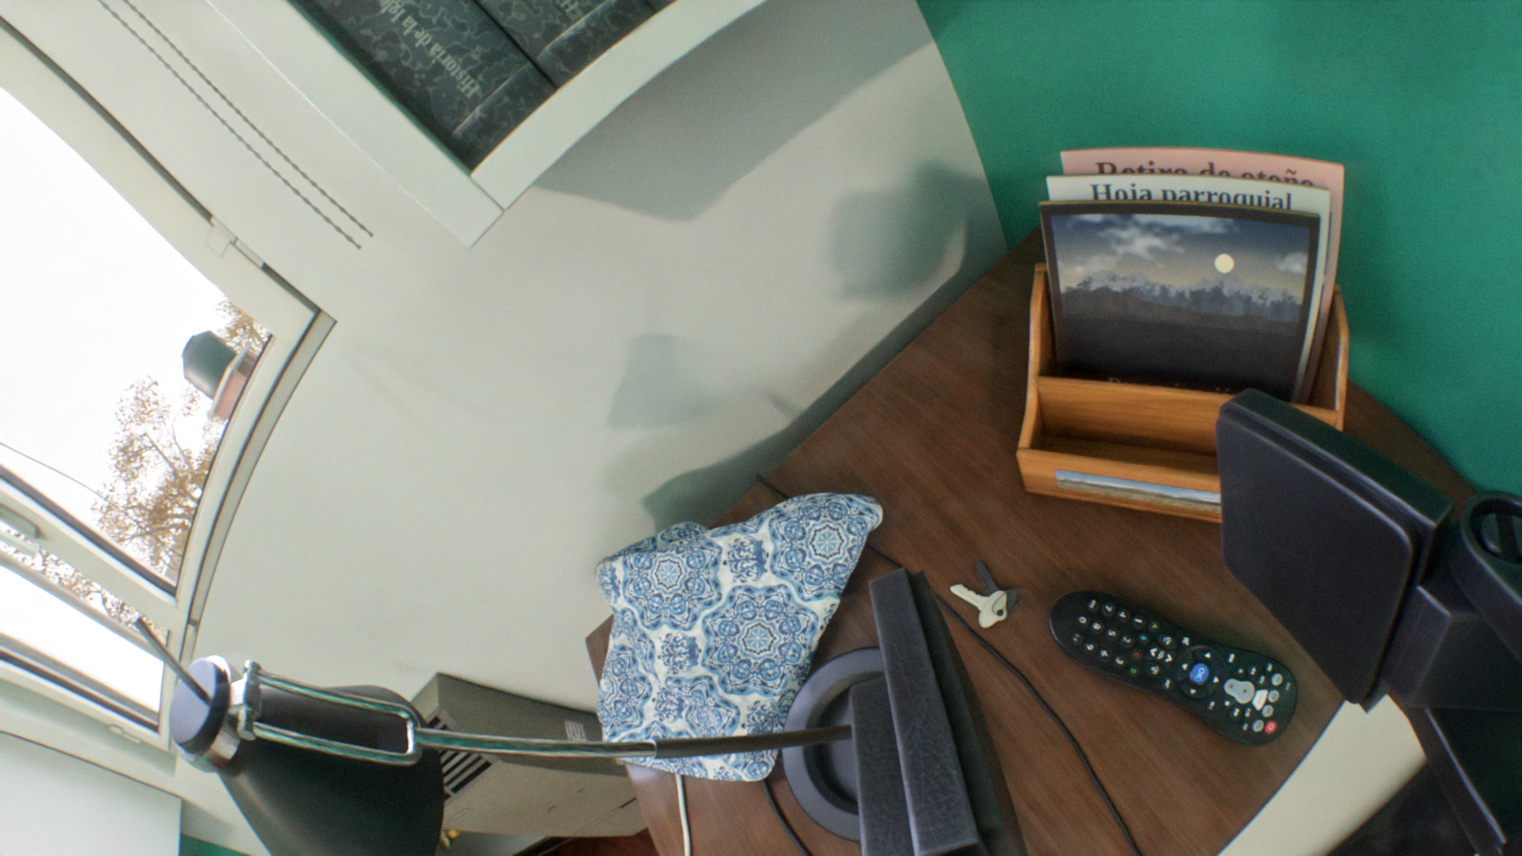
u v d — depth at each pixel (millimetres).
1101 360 355
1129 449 350
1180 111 281
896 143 517
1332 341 209
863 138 497
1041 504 379
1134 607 285
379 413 424
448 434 473
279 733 85
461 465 499
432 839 116
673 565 444
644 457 607
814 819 318
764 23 385
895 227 582
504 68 146
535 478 552
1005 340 474
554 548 619
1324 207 169
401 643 580
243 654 448
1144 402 301
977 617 363
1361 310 222
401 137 132
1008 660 334
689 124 417
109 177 155
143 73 121
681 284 507
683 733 428
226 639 423
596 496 605
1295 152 204
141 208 199
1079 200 283
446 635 611
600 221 434
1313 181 167
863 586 427
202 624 392
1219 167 210
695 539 473
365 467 442
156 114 150
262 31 77
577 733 787
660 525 680
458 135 153
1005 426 431
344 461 427
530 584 632
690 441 625
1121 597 310
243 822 590
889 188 547
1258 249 219
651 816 404
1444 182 92
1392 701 137
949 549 403
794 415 679
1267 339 251
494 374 466
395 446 449
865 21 417
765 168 474
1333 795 139
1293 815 153
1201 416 280
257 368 374
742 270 529
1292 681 194
